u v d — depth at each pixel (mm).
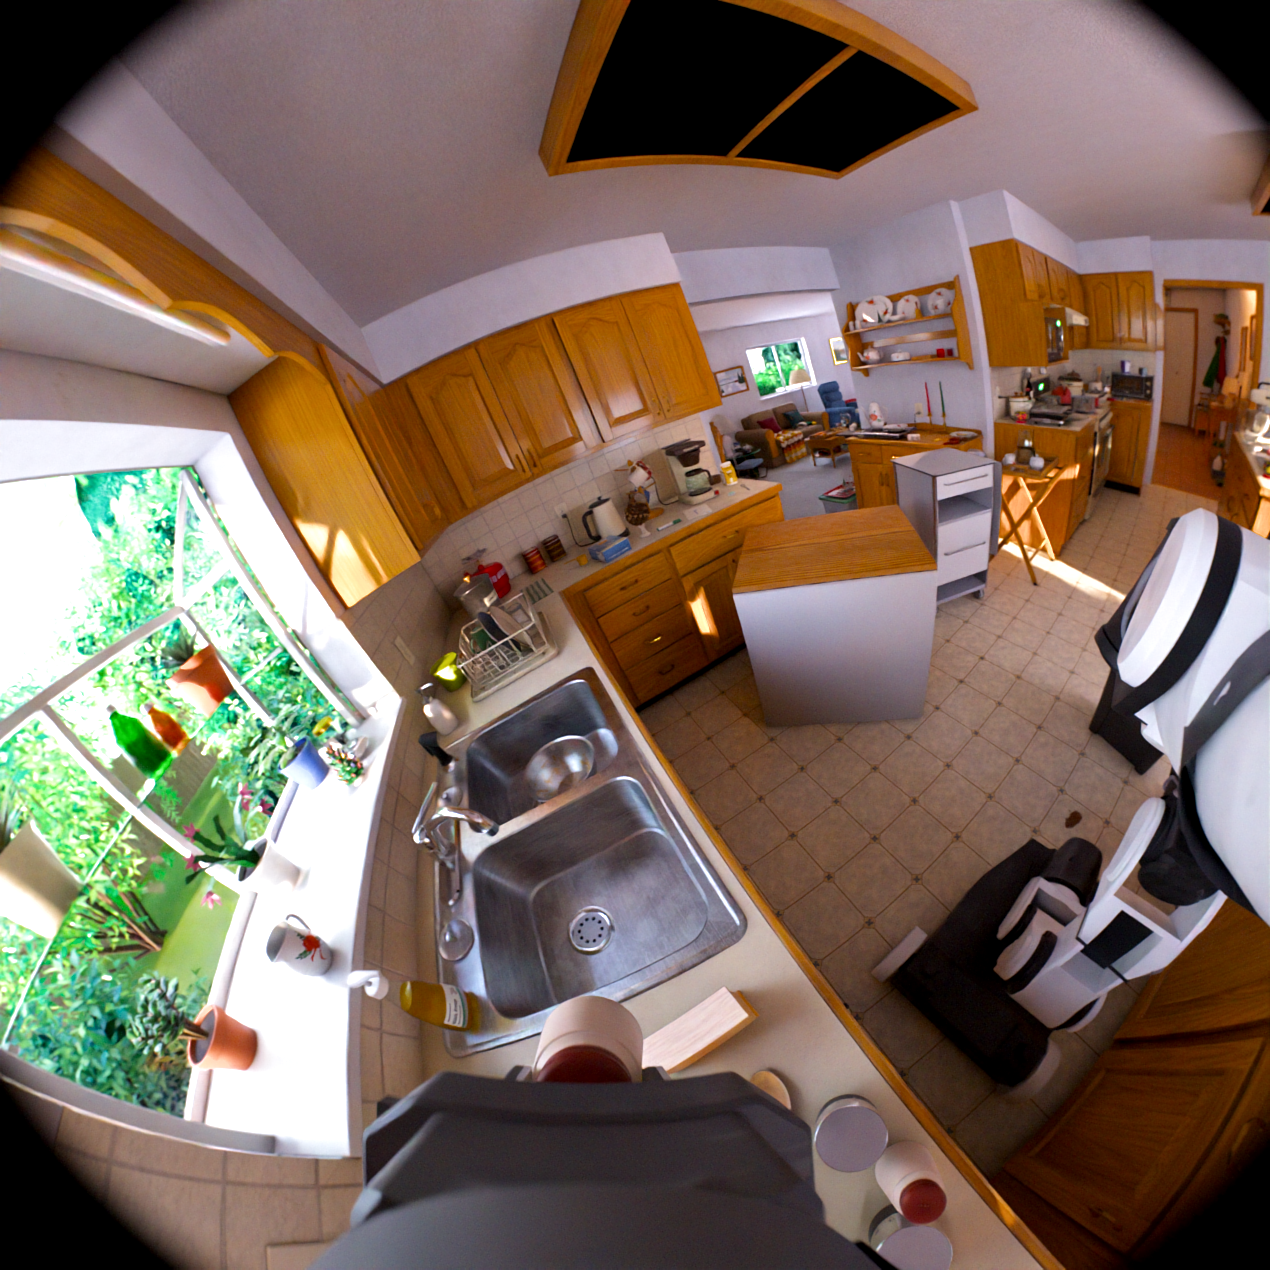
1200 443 1911
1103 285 1225
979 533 1636
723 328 4981
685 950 419
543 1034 127
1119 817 712
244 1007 259
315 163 261
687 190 975
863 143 589
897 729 1507
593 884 726
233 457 566
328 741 843
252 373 538
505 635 1276
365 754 820
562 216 954
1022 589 1780
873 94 348
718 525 1860
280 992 294
